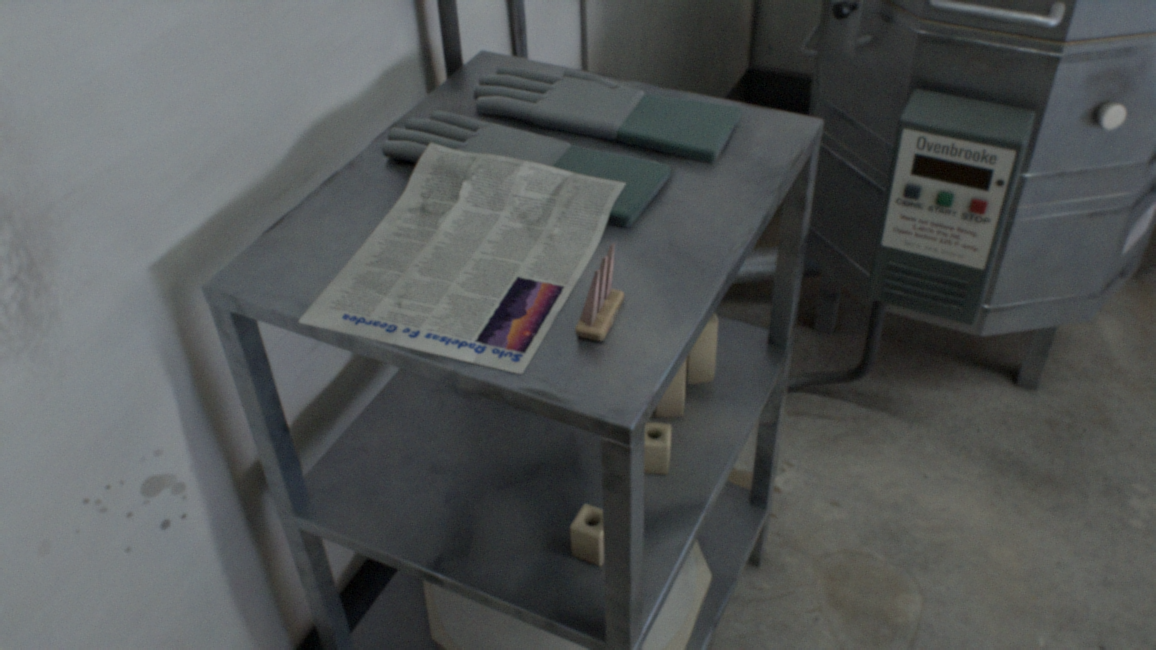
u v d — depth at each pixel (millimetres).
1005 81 1494
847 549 1697
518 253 1015
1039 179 1570
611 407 857
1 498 948
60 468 1001
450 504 1200
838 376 1899
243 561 1307
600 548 1109
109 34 917
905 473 1812
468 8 1430
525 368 894
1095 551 1678
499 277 988
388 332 934
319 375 1347
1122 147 1559
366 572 1593
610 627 1035
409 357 914
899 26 1536
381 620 1463
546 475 1228
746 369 1350
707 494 1198
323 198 1098
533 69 1296
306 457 1371
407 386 1347
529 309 952
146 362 1065
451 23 1303
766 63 2660
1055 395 1939
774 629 1592
